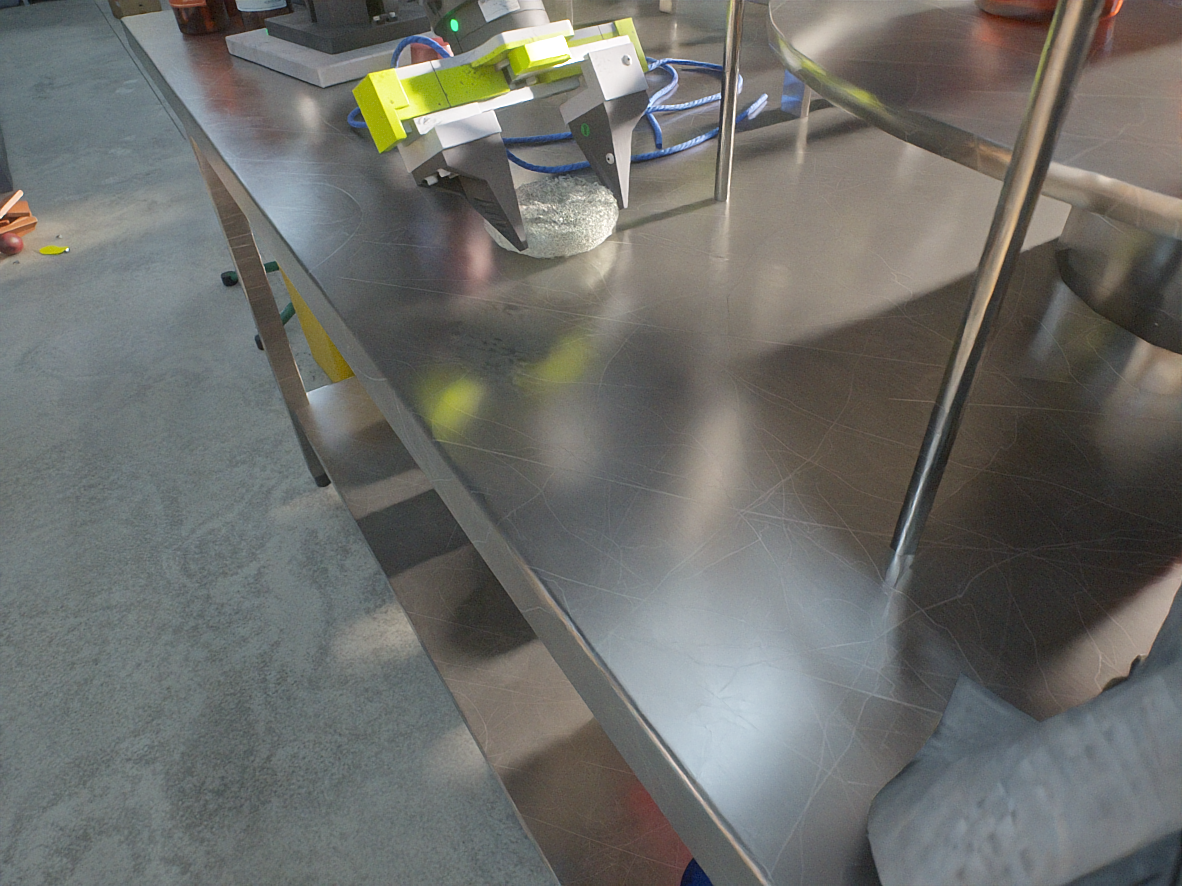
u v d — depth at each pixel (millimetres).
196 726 1148
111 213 2624
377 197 516
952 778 167
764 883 189
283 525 1463
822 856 192
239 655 1243
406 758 1102
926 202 485
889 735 216
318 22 778
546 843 816
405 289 419
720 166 480
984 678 229
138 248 2404
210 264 2301
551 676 971
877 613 248
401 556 1131
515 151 573
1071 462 299
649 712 224
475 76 401
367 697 1179
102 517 1494
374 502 1219
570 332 381
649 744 223
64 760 1110
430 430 326
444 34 429
